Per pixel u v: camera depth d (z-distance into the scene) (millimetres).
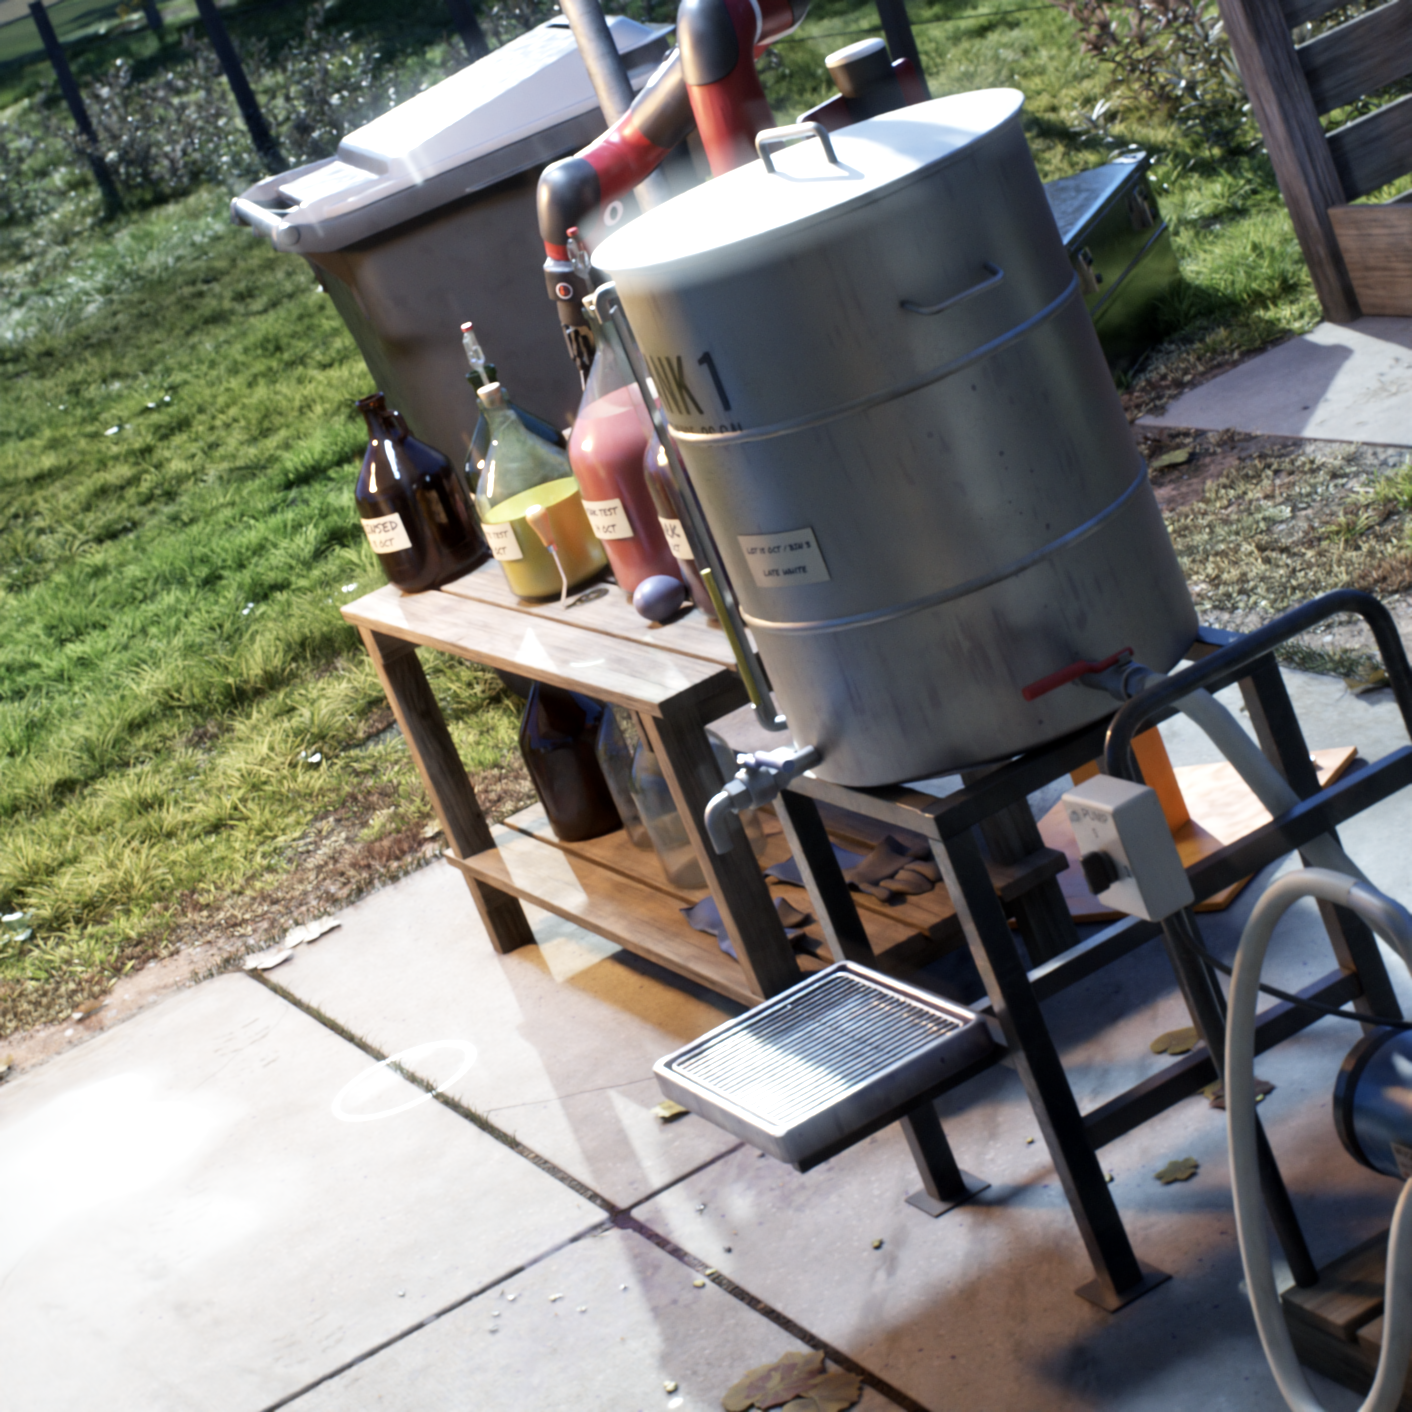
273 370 11954
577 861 5286
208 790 7161
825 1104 3667
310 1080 5339
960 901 3658
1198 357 7404
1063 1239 3926
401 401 6742
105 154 20350
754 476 3661
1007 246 3608
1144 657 3699
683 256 3576
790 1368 3874
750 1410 3829
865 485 3604
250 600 8778
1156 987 4473
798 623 3713
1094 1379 3611
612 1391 3995
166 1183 5159
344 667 7716
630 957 5312
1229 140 9050
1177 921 3294
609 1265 4314
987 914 3656
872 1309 3942
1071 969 4167
